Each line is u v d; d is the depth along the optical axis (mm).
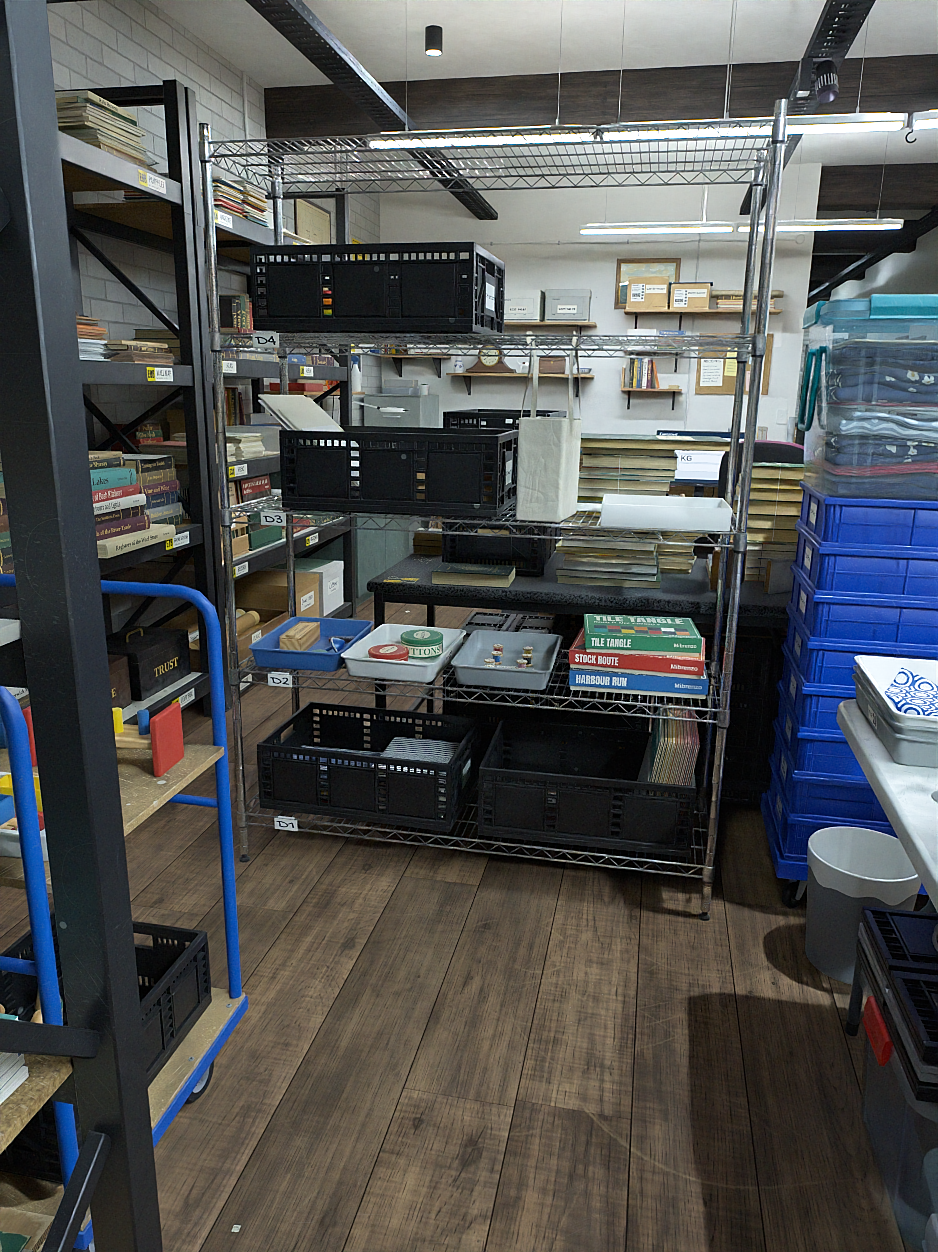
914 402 2083
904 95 4576
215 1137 1679
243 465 3892
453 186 6052
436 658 2620
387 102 4328
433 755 2706
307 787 2573
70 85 3558
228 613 2455
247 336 2364
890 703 1596
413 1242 1480
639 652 2338
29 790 1142
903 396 2073
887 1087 1829
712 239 6925
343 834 2560
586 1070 1861
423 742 2804
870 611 2191
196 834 2808
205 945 1742
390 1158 1640
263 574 4923
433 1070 1854
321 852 2713
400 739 2827
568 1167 1627
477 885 2550
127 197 3498
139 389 4169
